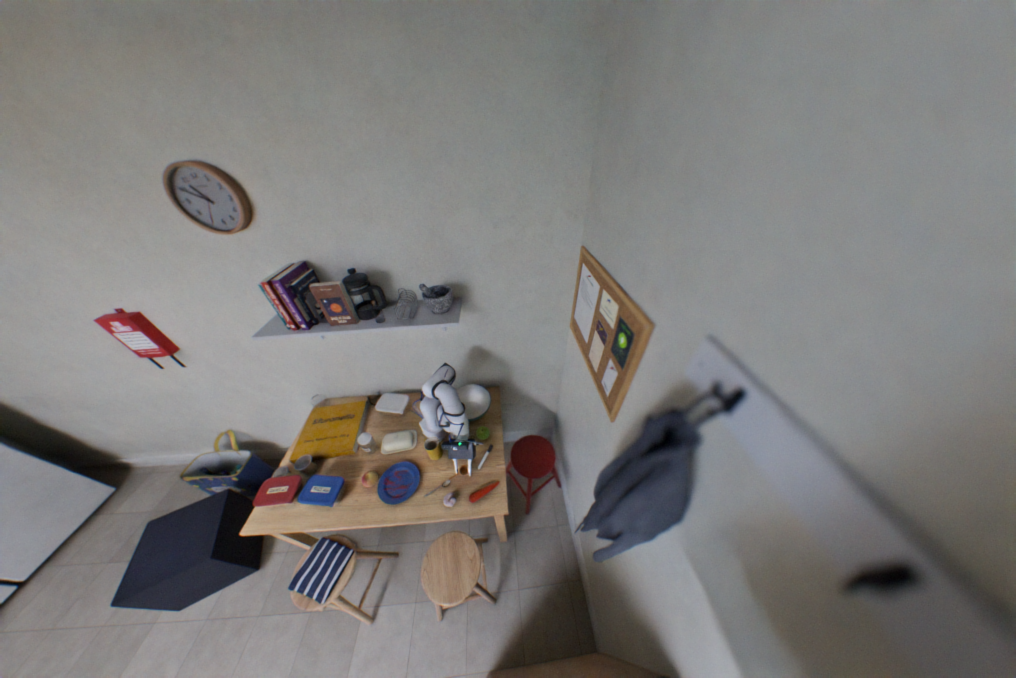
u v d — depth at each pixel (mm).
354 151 828
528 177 947
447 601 1040
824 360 286
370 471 1165
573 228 1091
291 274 941
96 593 1266
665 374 610
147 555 1135
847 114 243
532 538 1579
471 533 1600
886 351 232
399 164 871
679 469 447
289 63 671
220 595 1301
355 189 900
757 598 377
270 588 1340
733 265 404
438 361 1489
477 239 1076
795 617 320
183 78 654
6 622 1147
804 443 297
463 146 861
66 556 1384
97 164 739
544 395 1805
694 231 482
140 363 1253
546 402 1861
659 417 460
